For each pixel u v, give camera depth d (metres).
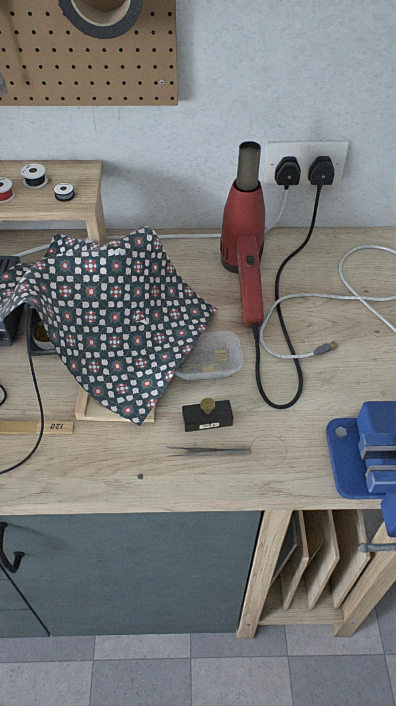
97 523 0.965
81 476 0.863
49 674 1.512
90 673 1.514
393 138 1.065
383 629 1.583
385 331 1.039
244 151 0.966
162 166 1.099
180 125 1.037
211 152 1.079
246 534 1.014
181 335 0.989
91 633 1.489
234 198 1.012
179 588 1.231
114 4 0.864
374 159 1.098
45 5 0.864
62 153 1.074
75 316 0.920
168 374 0.943
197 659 1.535
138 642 1.559
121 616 1.379
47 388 0.959
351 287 1.099
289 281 1.115
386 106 1.018
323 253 1.164
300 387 0.955
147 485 0.854
